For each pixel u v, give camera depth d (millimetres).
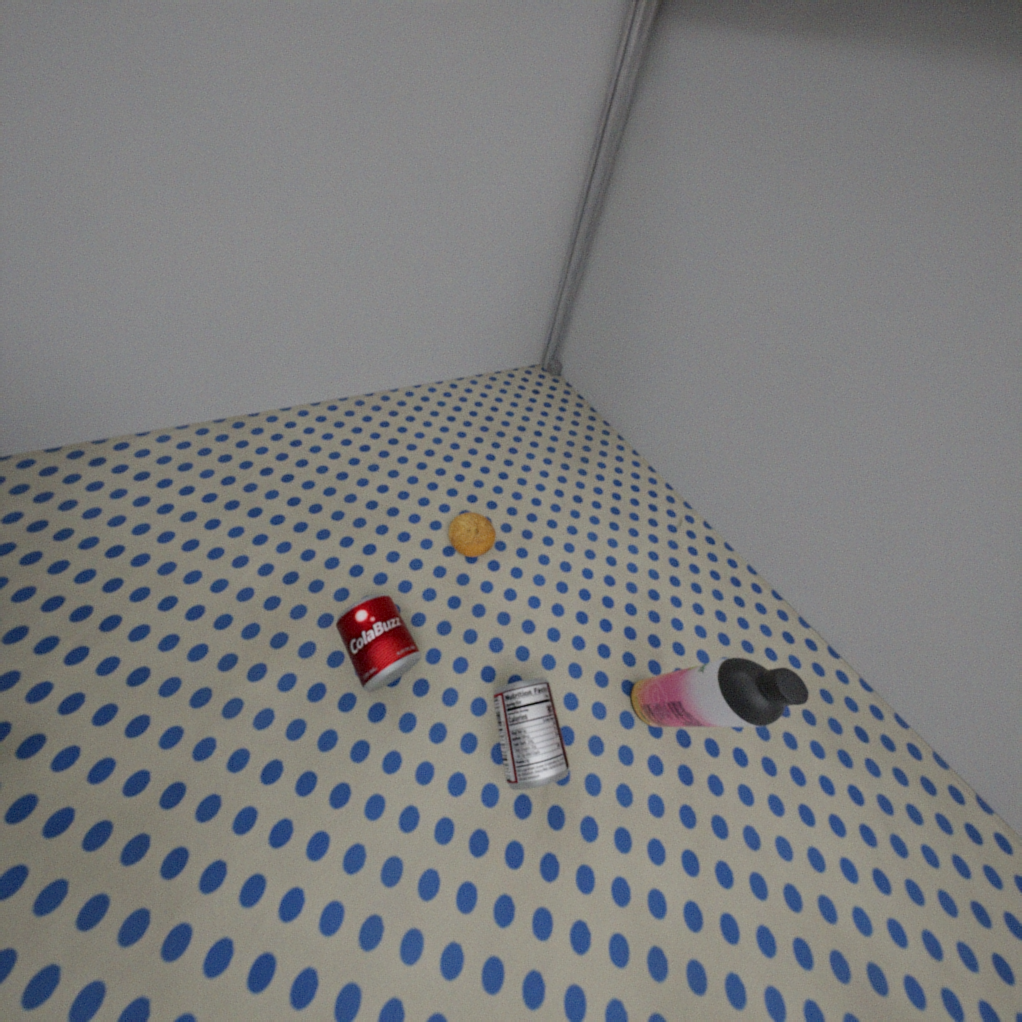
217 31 300
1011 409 296
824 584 473
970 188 278
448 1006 254
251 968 250
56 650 342
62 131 301
